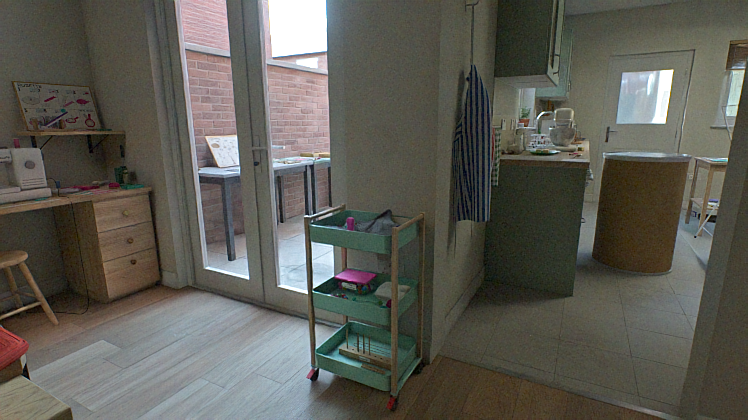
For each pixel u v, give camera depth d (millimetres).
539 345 2056
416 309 1888
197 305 2538
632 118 5323
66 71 2653
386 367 1722
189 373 1845
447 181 1855
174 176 2680
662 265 2973
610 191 3062
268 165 2291
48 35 2546
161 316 2395
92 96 2779
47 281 2663
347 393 1701
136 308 2502
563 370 1848
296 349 2035
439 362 1916
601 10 5140
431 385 1749
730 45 4751
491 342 2087
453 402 1641
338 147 2031
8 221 2460
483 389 1720
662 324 2258
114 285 2553
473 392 1701
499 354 1979
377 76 1744
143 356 1983
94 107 2779
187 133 2571
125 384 1770
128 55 2552
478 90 1948
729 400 1356
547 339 2111
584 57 5381
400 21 1645
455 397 1671
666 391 1697
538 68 2451
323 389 1727
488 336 2146
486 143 1983
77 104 2688
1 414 559
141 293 2724
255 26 2132
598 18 5219
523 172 2619
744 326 1295
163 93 2553
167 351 2025
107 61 2673
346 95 1839
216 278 2727
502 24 2499
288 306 2440
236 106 2315
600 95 5380
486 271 2879
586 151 3303
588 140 5240
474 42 2101
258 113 2245
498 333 2175
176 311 2458
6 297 2295
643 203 2890
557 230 2590
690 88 4910
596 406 1611
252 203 2395
